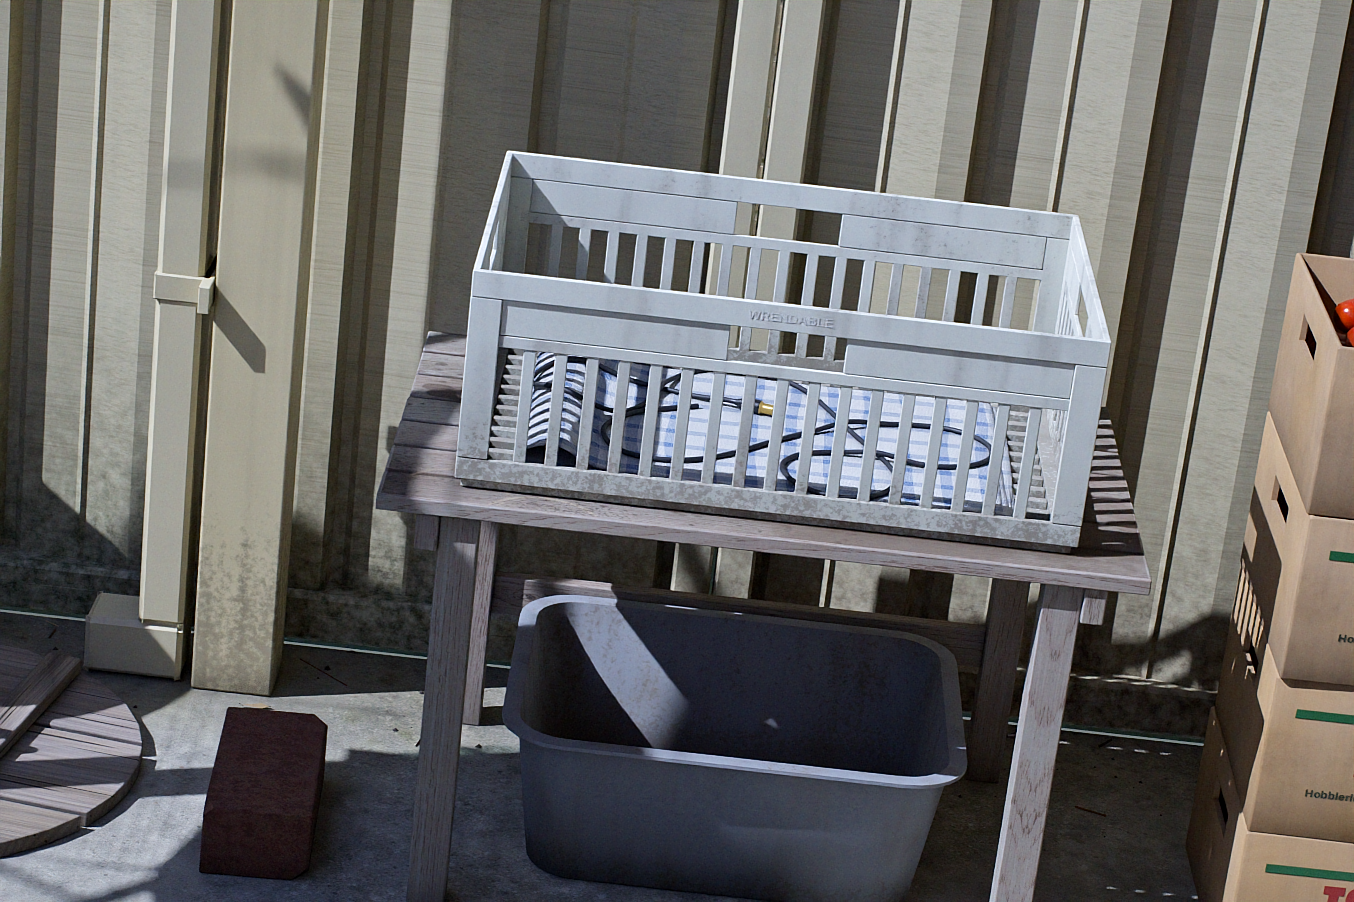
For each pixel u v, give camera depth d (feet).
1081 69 12.078
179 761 11.886
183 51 11.577
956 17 11.979
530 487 10.697
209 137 11.696
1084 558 10.702
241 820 11.096
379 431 12.678
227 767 11.345
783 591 12.864
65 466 12.761
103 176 12.333
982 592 12.830
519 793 11.940
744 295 12.334
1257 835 11.032
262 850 11.139
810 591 12.852
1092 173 12.188
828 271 12.397
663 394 11.513
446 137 12.236
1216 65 12.072
